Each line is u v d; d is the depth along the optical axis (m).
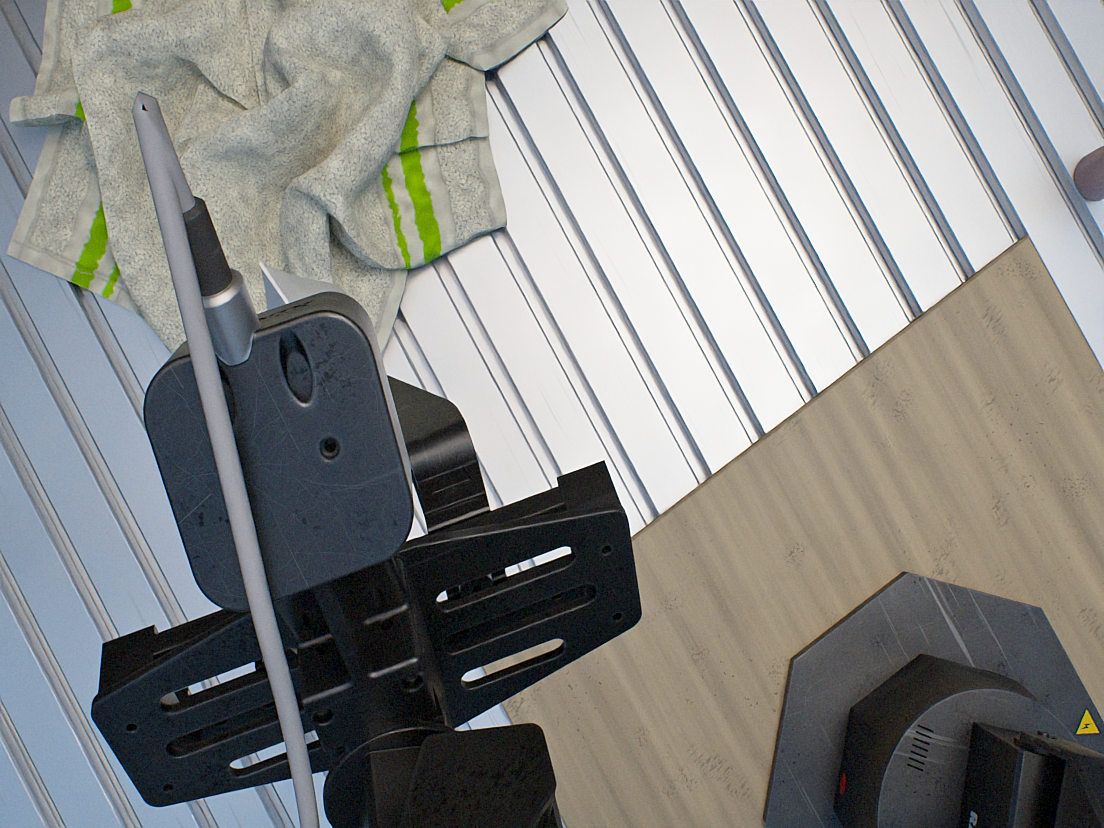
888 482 0.664
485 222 0.665
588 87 0.684
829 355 0.678
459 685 0.310
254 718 0.316
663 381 0.677
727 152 0.683
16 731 0.668
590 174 0.682
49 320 0.676
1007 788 0.526
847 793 0.626
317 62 0.618
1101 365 0.679
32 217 0.674
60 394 0.685
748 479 0.663
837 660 0.651
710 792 0.656
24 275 0.677
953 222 0.682
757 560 0.661
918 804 0.575
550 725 0.657
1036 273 0.669
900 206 0.682
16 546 0.671
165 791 0.301
